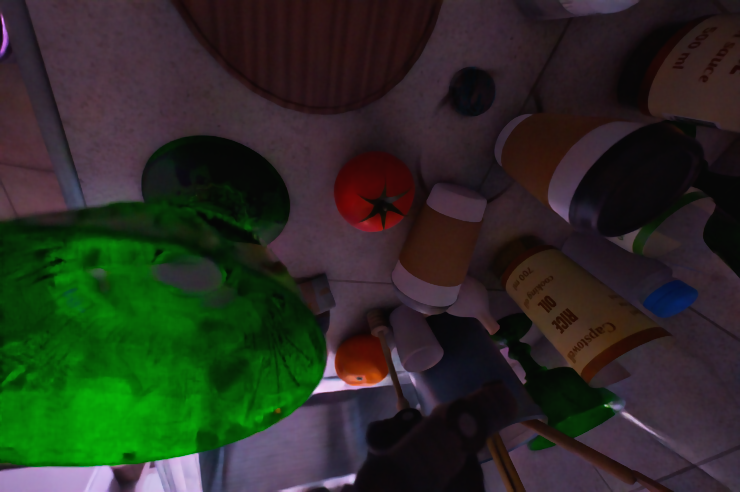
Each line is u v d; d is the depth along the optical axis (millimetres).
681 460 305
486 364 286
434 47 171
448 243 204
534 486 456
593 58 201
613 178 132
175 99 154
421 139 205
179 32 139
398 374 413
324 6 143
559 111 220
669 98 185
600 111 230
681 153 131
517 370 508
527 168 182
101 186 171
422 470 83
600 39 194
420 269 217
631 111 237
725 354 284
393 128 195
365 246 253
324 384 376
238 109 165
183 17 132
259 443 660
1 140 749
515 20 173
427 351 306
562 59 196
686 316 313
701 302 304
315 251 242
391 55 164
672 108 187
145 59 142
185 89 153
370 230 193
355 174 168
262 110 168
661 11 193
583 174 143
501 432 322
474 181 240
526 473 471
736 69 153
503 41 179
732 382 278
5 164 782
